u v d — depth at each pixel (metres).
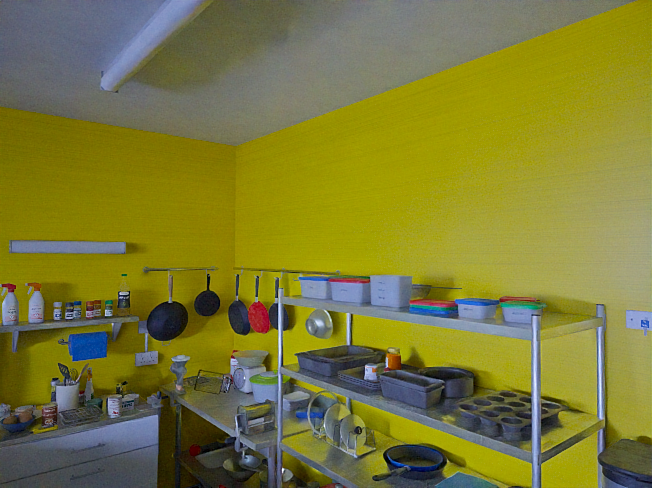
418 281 2.293
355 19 1.725
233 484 2.908
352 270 2.664
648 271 1.547
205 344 3.570
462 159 2.111
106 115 2.943
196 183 3.544
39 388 2.877
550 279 1.795
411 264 2.330
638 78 1.580
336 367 2.172
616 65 1.632
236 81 2.352
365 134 2.603
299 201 3.075
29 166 2.861
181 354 3.450
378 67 2.167
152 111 2.855
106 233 3.135
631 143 1.592
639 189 1.571
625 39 1.612
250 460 3.092
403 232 2.374
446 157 2.179
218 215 3.655
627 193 1.599
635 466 1.303
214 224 3.633
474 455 2.035
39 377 2.878
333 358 2.195
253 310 3.267
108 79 2.127
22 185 2.837
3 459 2.307
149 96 2.583
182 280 3.463
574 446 1.716
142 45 1.772
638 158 1.575
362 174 2.615
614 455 1.374
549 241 1.801
